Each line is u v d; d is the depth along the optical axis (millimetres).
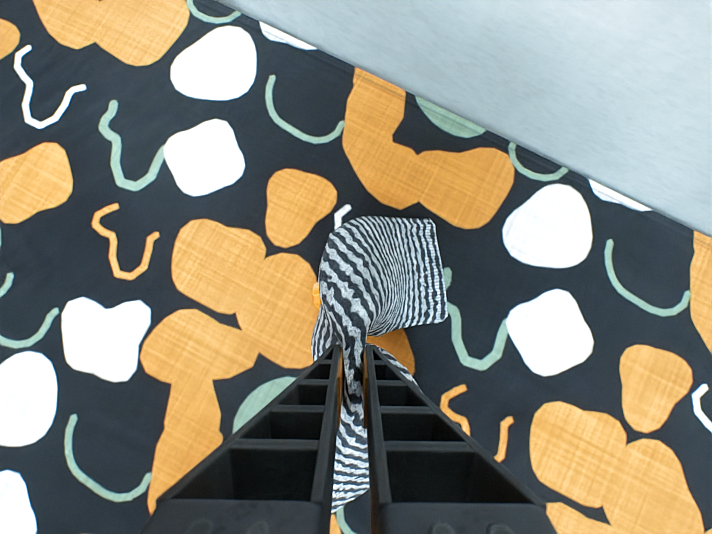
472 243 227
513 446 212
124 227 227
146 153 233
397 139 236
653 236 229
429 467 72
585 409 215
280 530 52
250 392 215
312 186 231
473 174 233
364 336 119
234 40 244
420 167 233
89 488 207
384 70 364
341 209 229
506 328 221
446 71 322
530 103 307
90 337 218
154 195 230
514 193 232
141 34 244
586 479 210
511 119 338
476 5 248
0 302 220
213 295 222
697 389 217
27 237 226
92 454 210
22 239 225
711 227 337
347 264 133
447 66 315
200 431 212
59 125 235
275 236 227
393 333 220
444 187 232
